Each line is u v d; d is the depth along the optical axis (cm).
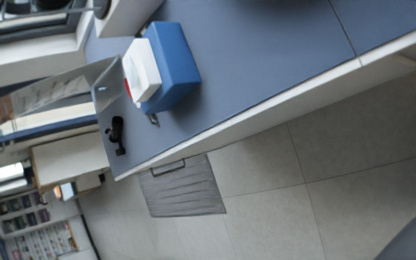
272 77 36.8
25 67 90.0
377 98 78.7
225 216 151.8
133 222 270.1
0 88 93.0
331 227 102.0
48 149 203.9
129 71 45.2
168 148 61.2
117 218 312.9
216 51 43.6
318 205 105.2
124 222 294.7
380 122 79.7
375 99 79.3
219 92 45.3
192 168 164.9
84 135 227.1
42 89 63.8
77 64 110.7
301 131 104.7
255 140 123.7
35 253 449.2
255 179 128.7
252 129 79.8
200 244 179.1
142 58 45.2
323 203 103.2
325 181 100.8
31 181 213.7
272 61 36.2
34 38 87.8
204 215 167.2
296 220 115.1
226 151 139.6
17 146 180.6
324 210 103.3
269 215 126.7
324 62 30.5
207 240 171.4
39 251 448.9
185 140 55.8
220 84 44.7
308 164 105.3
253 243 139.2
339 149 93.7
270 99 38.5
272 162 119.0
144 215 241.3
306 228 111.7
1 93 97.7
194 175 164.9
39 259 450.8
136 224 264.6
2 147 164.7
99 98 90.4
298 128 105.4
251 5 36.2
